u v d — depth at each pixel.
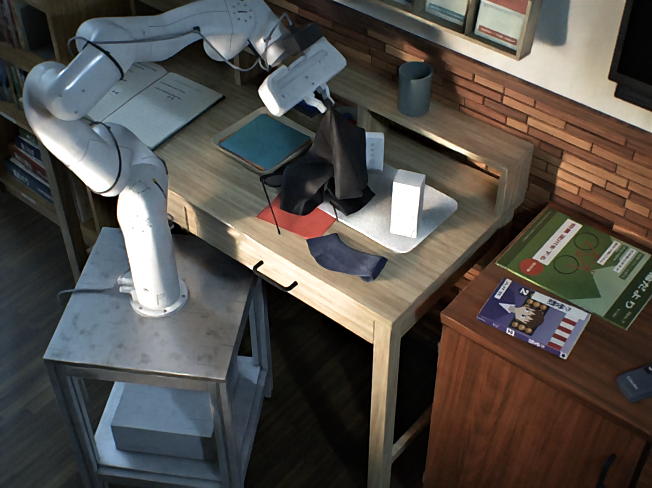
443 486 2.158
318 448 2.481
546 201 2.056
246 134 2.210
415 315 1.950
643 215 1.906
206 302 2.092
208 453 2.257
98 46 1.659
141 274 1.994
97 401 2.596
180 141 2.212
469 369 1.850
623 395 1.667
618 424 1.651
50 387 2.632
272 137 2.202
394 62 2.127
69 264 2.975
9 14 2.606
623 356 1.730
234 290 2.118
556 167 1.987
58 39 2.422
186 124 2.255
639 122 1.801
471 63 1.972
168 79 2.377
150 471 2.264
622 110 1.811
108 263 2.182
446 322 1.813
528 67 1.900
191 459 2.285
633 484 1.747
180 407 2.271
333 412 2.563
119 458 2.289
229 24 1.795
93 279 2.146
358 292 1.864
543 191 2.044
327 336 2.755
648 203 1.879
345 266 1.912
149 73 2.391
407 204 1.911
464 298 1.836
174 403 2.280
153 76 2.388
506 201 2.002
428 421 2.333
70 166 1.797
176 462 2.280
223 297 2.103
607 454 1.717
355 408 2.572
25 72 2.729
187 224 2.164
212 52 1.889
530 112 1.951
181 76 2.386
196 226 2.137
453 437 2.020
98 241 2.235
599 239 1.941
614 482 1.747
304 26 1.860
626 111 1.806
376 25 2.090
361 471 2.431
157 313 2.057
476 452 1.993
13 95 2.845
